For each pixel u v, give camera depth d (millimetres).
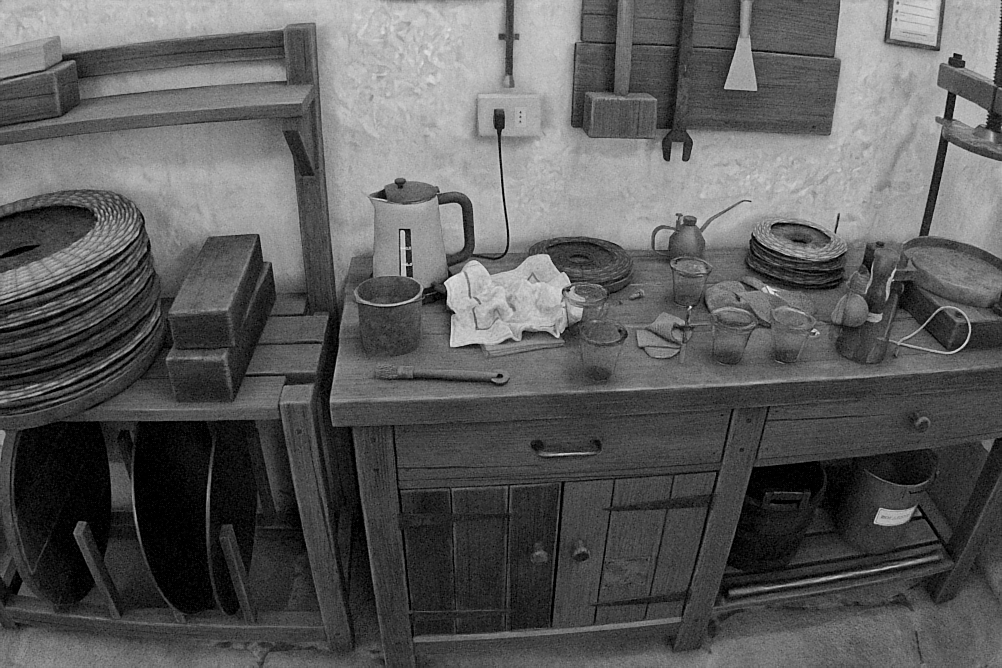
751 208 1806
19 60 1275
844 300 1478
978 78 1378
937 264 1576
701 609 1669
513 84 1585
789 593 1702
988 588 1841
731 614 1855
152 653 1678
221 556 1551
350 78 1568
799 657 1713
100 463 1899
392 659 1657
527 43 1567
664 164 1732
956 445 2080
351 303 1557
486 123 1601
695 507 1497
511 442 1368
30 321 1192
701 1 1524
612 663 1727
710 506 1493
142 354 1438
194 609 1646
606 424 1368
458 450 1366
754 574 1763
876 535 1767
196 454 1837
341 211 1716
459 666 1719
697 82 1613
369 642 1772
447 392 1283
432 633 1625
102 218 1420
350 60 1549
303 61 1467
